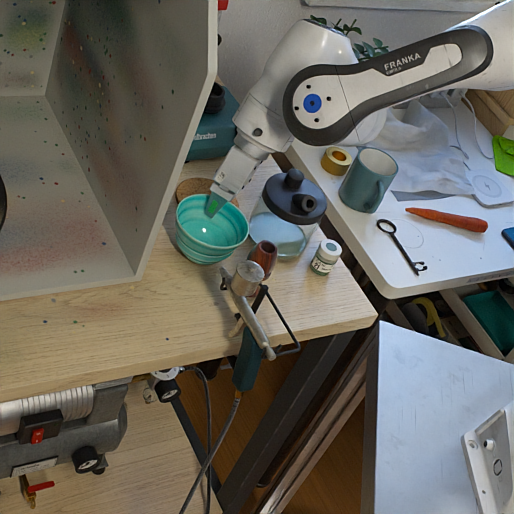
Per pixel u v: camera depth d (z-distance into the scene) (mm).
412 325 2414
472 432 1348
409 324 2379
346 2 1682
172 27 1033
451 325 2418
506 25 1051
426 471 1279
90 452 1538
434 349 1462
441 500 1252
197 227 1297
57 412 1439
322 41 1168
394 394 1363
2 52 1308
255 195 1426
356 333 1694
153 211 1131
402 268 1575
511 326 2263
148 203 1140
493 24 1053
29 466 1507
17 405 1412
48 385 1064
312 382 1430
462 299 2278
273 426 1518
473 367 1464
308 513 2073
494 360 1493
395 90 1062
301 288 1312
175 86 1044
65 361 1083
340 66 1084
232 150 1223
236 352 1215
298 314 1272
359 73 1073
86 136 1284
